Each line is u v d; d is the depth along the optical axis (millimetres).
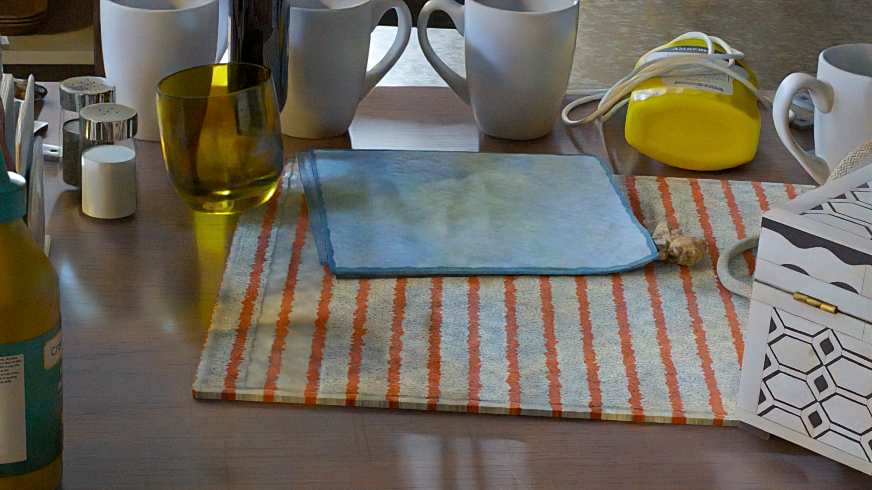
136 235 1345
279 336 1205
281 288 1268
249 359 1175
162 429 1102
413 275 1292
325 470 1069
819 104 1407
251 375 1157
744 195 1456
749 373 1105
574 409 1138
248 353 1182
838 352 1065
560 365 1188
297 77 1499
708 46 1595
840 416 1074
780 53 4392
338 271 1285
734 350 1219
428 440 1105
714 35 4490
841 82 1393
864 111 1389
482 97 1539
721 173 1507
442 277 1296
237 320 1222
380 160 1457
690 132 1495
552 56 1517
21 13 2792
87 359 1174
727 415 1141
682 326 1246
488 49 1516
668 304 1275
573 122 1568
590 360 1196
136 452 1077
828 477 1089
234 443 1091
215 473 1061
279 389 1142
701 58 1560
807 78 1394
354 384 1153
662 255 1320
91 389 1140
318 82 1500
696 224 1400
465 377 1168
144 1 1531
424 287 1281
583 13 4597
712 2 4733
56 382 1011
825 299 1061
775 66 4305
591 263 1312
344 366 1173
